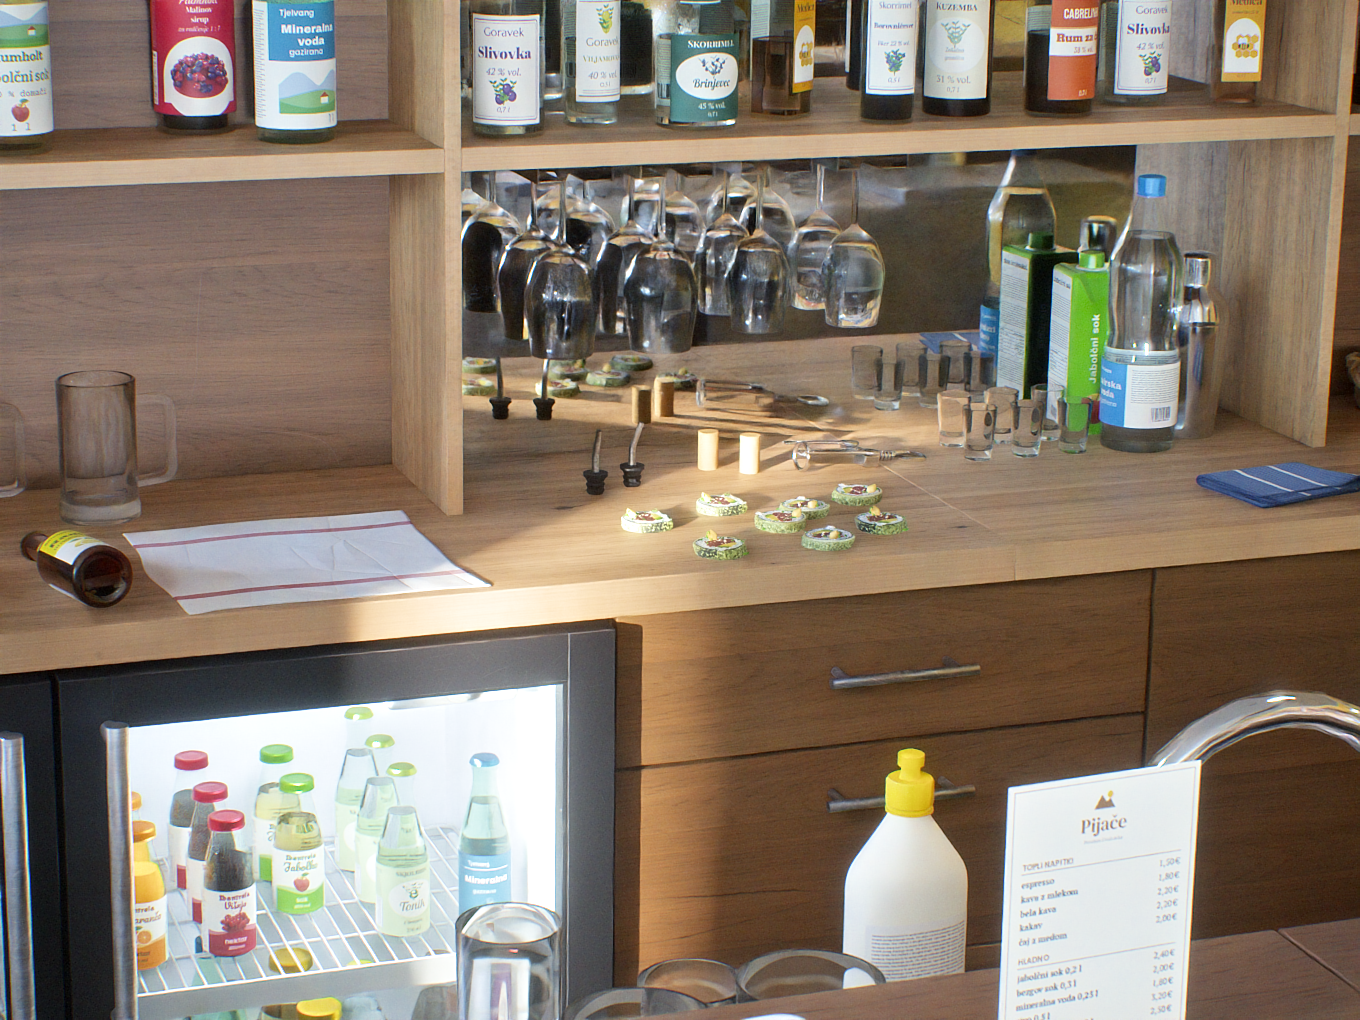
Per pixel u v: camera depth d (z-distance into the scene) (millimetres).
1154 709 3283
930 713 3188
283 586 2962
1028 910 1416
